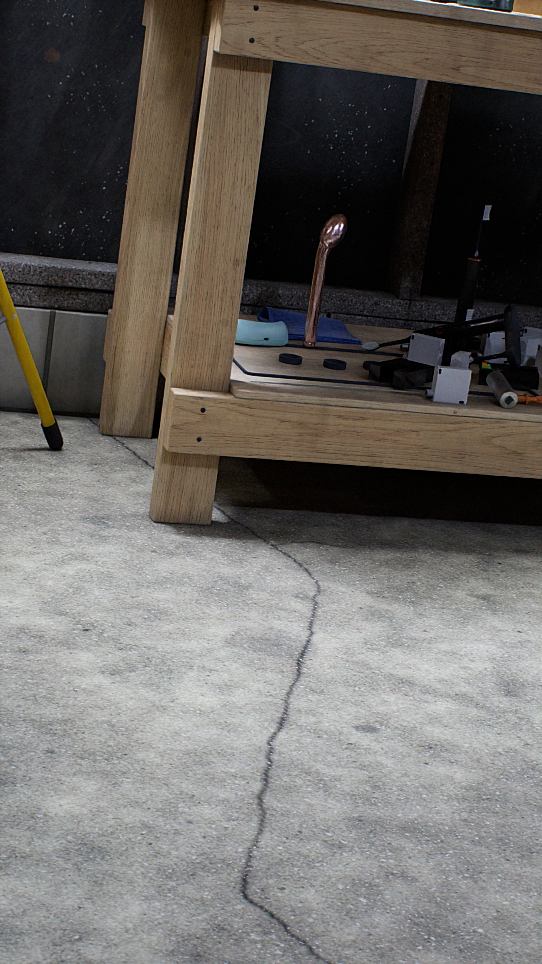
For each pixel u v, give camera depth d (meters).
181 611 2.512
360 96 3.490
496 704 2.342
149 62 3.179
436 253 3.611
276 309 3.347
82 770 1.991
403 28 2.719
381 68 2.728
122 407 3.337
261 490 3.140
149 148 3.220
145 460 3.222
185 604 2.541
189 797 1.964
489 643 2.558
